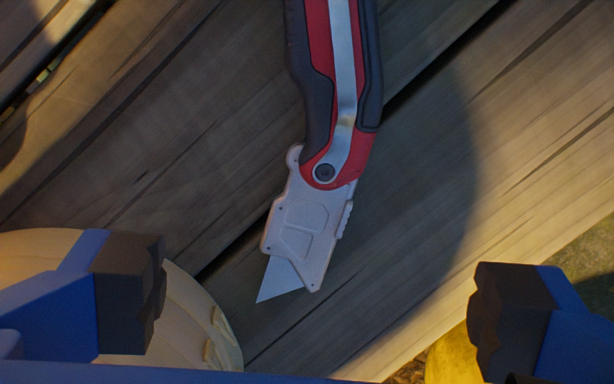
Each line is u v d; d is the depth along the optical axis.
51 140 0.247
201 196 0.258
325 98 0.222
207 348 0.241
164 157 0.251
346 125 0.224
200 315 0.257
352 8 0.211
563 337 0.109
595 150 0.255
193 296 0.261
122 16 0.230
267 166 0.253
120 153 0.250
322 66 0.218
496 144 0.253
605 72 0.243
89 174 0.253
